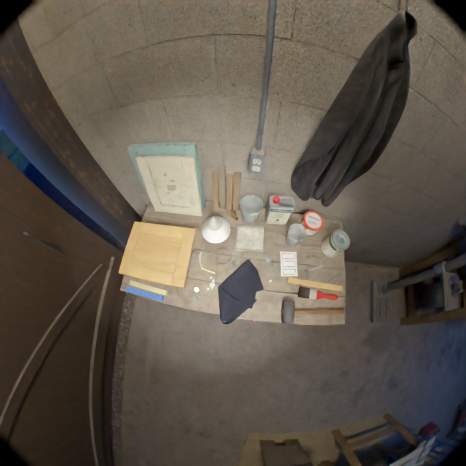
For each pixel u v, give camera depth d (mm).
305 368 1257
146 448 844
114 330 1303
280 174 776
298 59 320
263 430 1009
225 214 988
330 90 379
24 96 185
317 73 343
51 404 409
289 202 820
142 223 894
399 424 614
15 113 197
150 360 1291
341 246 780
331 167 570
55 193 2134
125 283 835
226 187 883
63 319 729
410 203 687
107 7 135
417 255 1214
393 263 1497
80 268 934
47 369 506
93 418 698
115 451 745
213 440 961
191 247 840
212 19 239
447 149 328
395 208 765
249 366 1291
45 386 435
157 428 985
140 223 893
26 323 456
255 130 587
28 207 502
